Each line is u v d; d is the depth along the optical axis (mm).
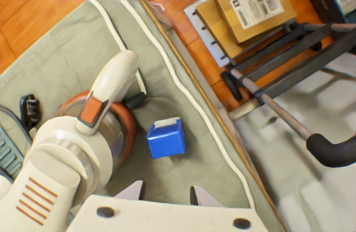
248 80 812
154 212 102
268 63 839
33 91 377
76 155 239
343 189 504
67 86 374
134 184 169
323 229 453
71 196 220
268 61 848
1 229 209
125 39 358
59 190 212
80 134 260
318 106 862
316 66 626
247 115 1169
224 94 1265
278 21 938
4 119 388
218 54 1217
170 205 110
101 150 270
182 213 104
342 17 929
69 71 369
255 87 713
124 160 366
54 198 212
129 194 148
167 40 371
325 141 337
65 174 226
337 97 830
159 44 352
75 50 362
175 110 380
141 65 366
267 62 844
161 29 368
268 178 706
